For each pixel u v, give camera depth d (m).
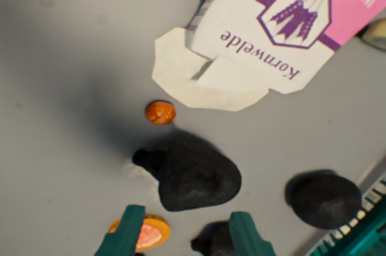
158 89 0.236
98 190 0.278
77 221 0.294
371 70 0.289
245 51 0.199
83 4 0.186
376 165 0.382
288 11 0.181
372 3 0.190
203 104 0.250
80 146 0.246
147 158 0.243
